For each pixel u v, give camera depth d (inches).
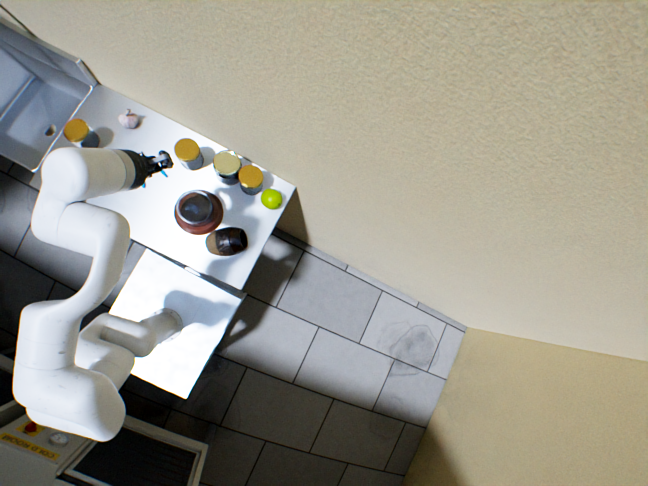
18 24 22.16
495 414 62.99
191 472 41.90
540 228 22.65
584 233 20.33
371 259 58.06
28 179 49.14
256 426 64.81
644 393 38.48
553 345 58.34
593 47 8.95
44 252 50.58
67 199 12.39
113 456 35.93
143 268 36.88
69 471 28.50
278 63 17.52
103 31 19.15
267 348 66.36
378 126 19.89
